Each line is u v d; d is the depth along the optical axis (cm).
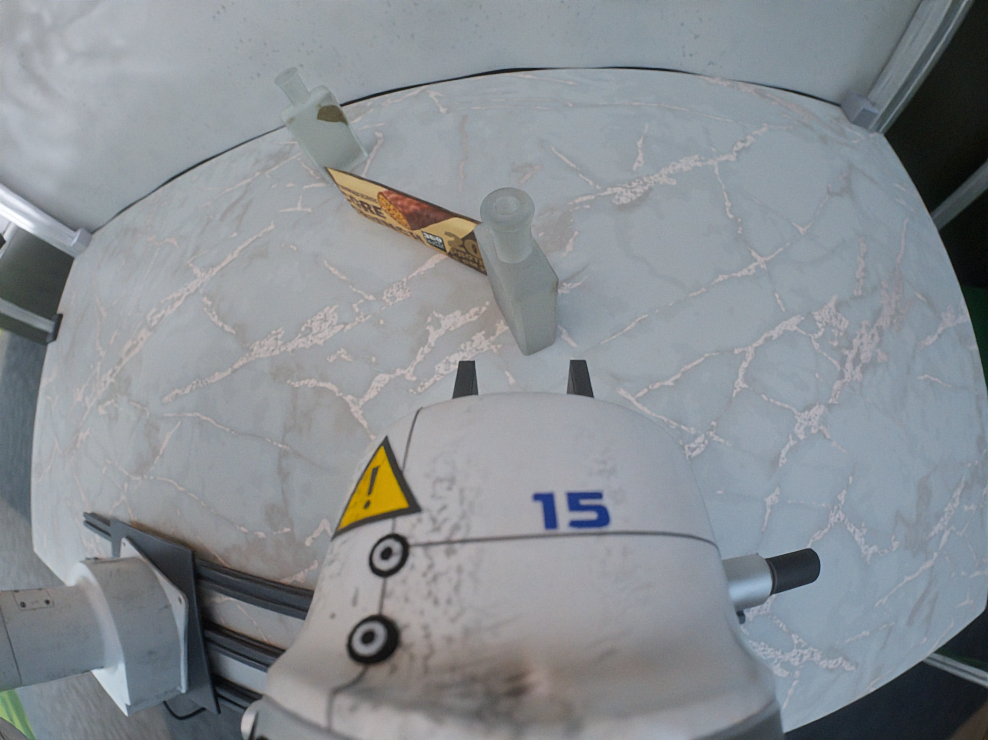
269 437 27.5
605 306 26.3
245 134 39.1
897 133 35.8
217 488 27.1
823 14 17.9
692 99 31.0
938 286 21.4
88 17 11.2
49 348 41.1
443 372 26.7
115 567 19.1
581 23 28.1
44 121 19.1
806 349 23.1
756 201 26.8
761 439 22.2
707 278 25.7
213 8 19.6
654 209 27.8
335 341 28.7
